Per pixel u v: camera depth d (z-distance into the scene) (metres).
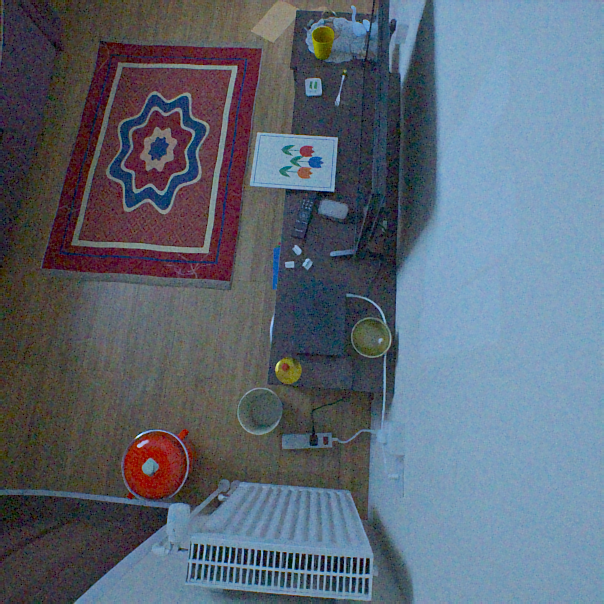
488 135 0.609
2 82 1.696
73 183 1.872
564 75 0.412
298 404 1.633
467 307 0.653
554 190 0.417
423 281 0.948
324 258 1.306
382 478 1.322
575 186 0.380
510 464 0.473
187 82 2.002
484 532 0.526
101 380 1.661
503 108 0.557
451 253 0.755
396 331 1.237
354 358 1.228
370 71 1.119
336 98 1.450
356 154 1.395
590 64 0.376
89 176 1.880
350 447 1.593
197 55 2.043
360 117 1.430
